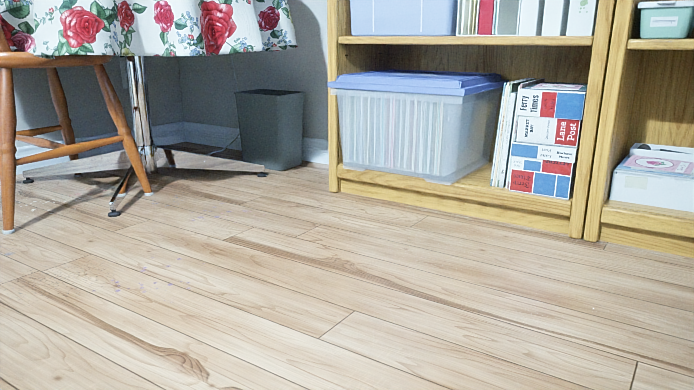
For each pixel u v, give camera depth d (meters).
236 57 2.297
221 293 1.073
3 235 1.386
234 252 1.274
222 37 1.500
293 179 1.916
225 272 1.167
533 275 1.153
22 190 1.782
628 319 0.977
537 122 1.352
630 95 1.405
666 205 1.291
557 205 1.361
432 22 1.482
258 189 1.793
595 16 1.249
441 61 1.762
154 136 2.447
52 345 0.897
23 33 1.390
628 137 1.511
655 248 1.284
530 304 1.029
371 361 0.850
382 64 1.859
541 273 1.162
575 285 1.107
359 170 1.676
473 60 1.702
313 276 1.147
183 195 1.726
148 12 1.410
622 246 1.311
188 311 1.004
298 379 0.806
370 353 0.871
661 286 1.105
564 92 1.298
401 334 0.926
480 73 1.657
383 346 0.890
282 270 1.177
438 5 1.460
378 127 1.584
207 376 0.813
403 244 1.322
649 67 1.444
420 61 1.803
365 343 0.899
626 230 1.310
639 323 0.964
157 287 1.099
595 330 0.940
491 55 1.667
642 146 1.440
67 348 0.888
